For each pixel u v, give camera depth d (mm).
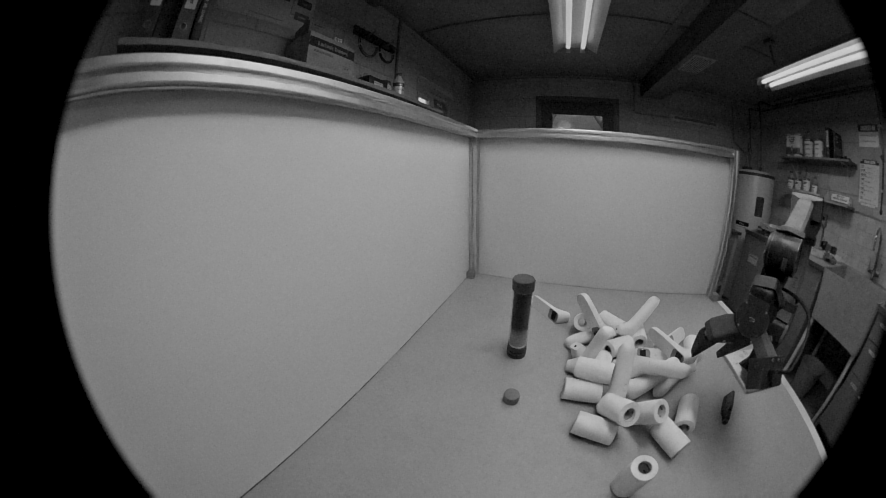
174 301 118
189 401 98
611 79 2115
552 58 1904
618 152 724
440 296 741
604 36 1354
